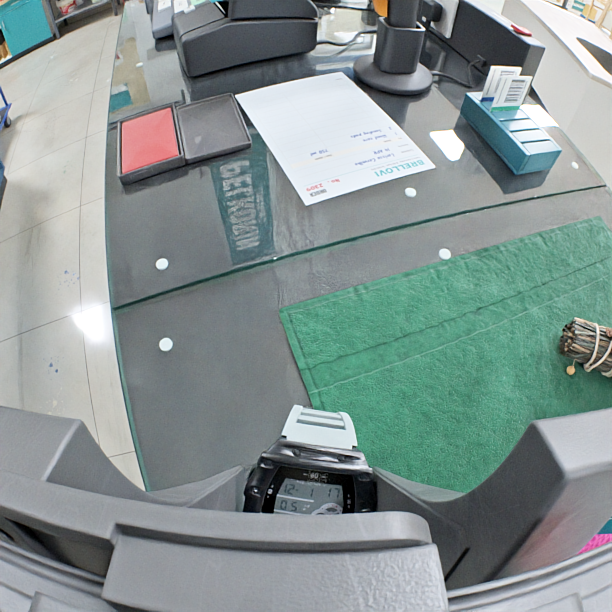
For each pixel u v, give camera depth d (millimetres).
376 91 472
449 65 524
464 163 415
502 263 342
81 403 1286
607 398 286
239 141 401
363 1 650
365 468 127
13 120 2116
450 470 265
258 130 412
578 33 1097
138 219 371
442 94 479
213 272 345
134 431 282
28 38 2567
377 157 396
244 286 340
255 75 485
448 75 479
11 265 1541
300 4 410
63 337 1394
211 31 407
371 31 543
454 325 315
